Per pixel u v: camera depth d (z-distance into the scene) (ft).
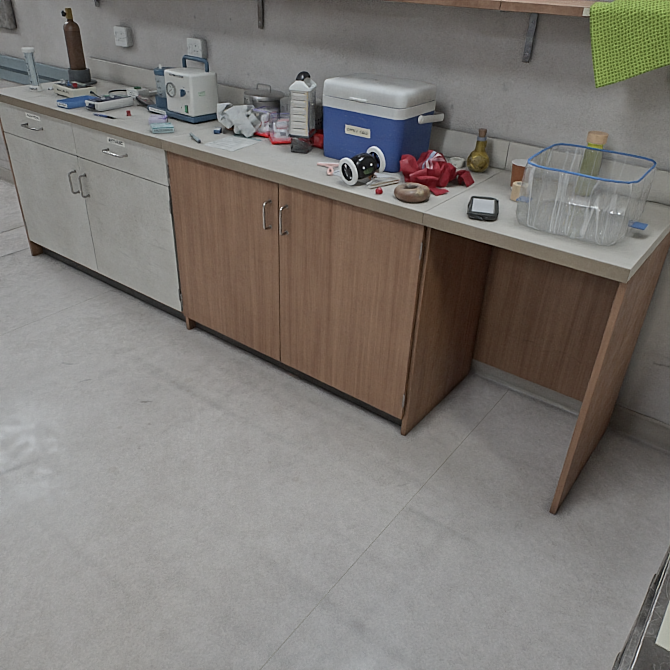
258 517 6.619
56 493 6.817
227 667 5.242
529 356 8.307
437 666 5.310
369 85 7.069
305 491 6.957
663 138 6.429
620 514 6.834
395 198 6.511
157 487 6.937
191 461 7.302
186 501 6.776
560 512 6.826
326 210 7.020
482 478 7.225
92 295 10.636
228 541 6.341
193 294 9.220
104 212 9.781
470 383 8.820
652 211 6.419
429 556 6.267
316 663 5.295
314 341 8.021
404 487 7.061
